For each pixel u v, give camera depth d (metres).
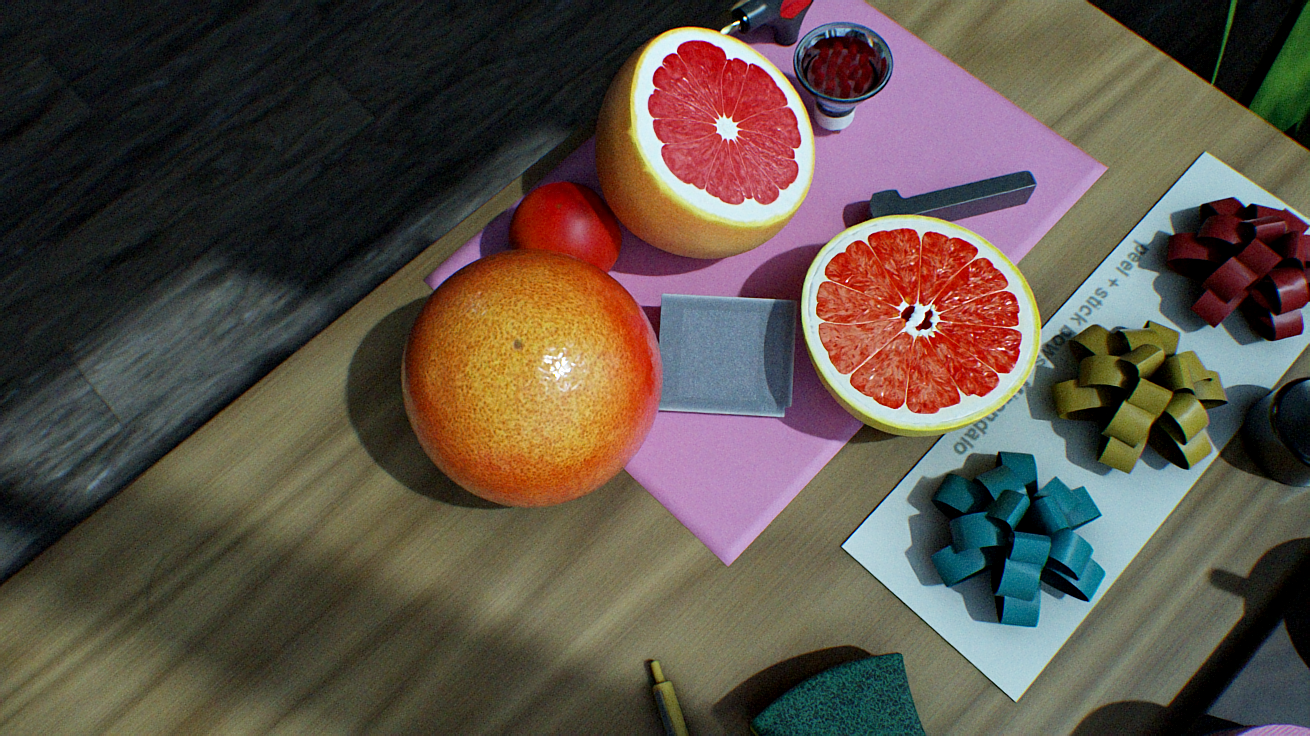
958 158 0.561
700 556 0.482
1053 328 0.519
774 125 0.501
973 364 0.463
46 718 0.464
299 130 1.516
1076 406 0.482
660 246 0.498
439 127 1.509
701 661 0.463
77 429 1.344
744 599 0.473
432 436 0.423
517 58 1.553
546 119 1.508
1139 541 0.476
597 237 0.502
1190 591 0.468
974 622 0.464
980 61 0.586
